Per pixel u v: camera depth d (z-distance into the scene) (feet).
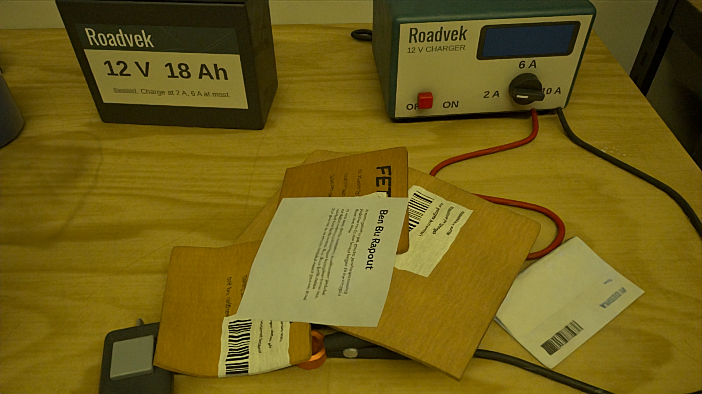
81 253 1.431
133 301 1.315
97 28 1.617
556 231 1.470
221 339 1.217
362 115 1.887
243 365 1.169
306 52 2.226
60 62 2.189
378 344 1.093
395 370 1.173
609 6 2.397
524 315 1.255
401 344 1.066
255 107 1.760
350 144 1.766
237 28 1.576
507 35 1.624
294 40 2.305
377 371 1.171
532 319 1.252
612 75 2.064
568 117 1.863
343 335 1.153
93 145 1.778
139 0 1.554
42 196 1.598
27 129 1.849
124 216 1.532
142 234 1.480
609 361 1.182
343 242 1.287
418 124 1.843
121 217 1.529
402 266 1.214
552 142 1.761
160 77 1.714
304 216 1.384
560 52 1.679
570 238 1.426
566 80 1.752
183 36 1.608
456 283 1.161
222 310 1.271
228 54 1.636
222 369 1.164
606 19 2.438
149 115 1.823
